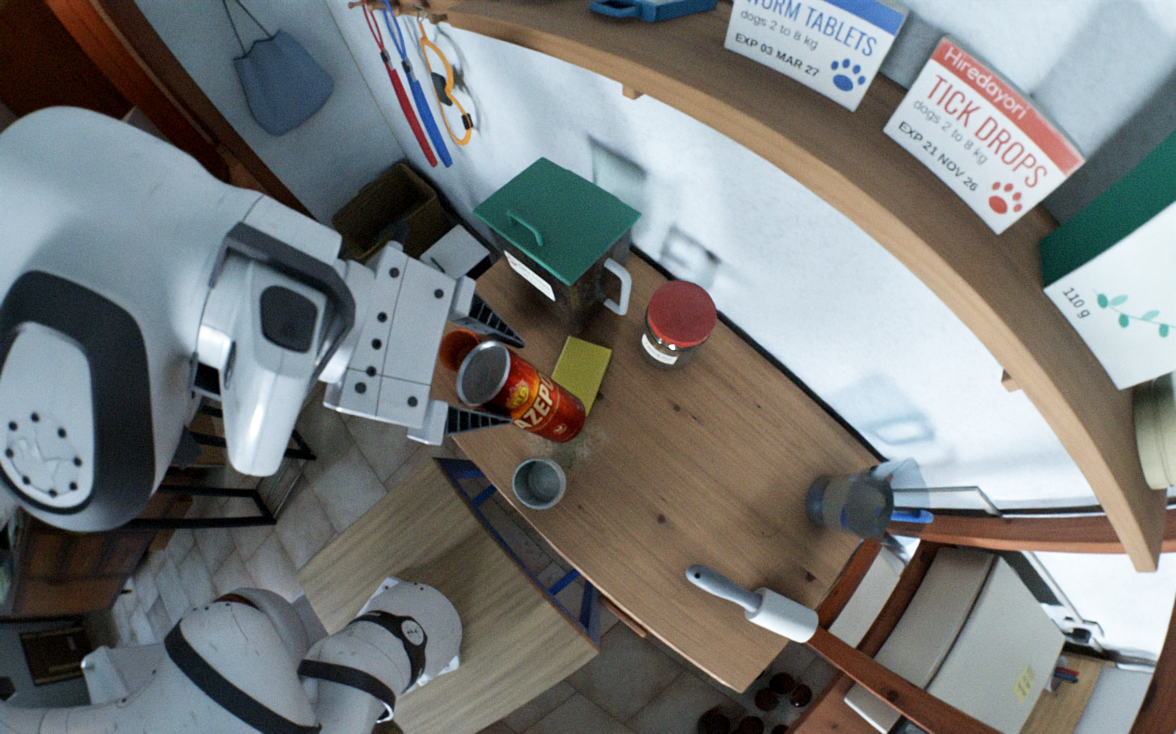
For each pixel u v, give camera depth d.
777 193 0.332
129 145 0.056
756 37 0.146
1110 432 0.065
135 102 0.864
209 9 0.468
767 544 0.428
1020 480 0.244
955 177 0.116
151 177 0.064
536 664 0.387
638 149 0.440
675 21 0.179
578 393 0.507
